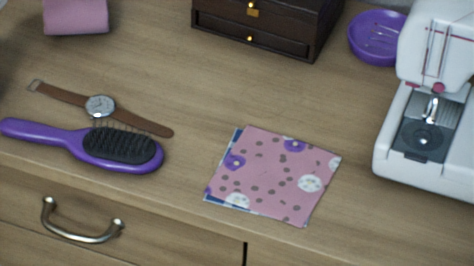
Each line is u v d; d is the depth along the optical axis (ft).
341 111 5.459
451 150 5.028
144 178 5.173
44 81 5.539
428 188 5.097
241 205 5.080
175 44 5.720
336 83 5.575
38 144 5.287
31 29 5.764
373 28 5.765
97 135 5.207
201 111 5.439
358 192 5.150
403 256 4.934
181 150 5.283
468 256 4.942
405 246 4.968
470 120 5.138
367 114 5.450
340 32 5.800
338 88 5.554
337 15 5.814
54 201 5.407
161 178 5.175
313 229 5.014
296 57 5.657
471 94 5.245
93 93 5.497
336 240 4.979
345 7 5.918
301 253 4.981
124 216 5.307
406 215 5.074
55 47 5.687
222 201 5.096
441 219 5.065
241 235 5.043
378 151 5.058
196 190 5.136
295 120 5.416
